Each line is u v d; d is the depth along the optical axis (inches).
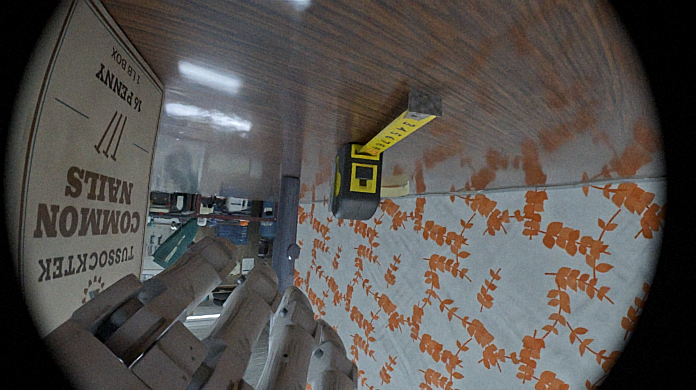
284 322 3.88
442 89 5.17
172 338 2.11
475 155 9.56
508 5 2.98
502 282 15.91
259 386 2.81
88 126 3.22
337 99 5.86
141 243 4.99
